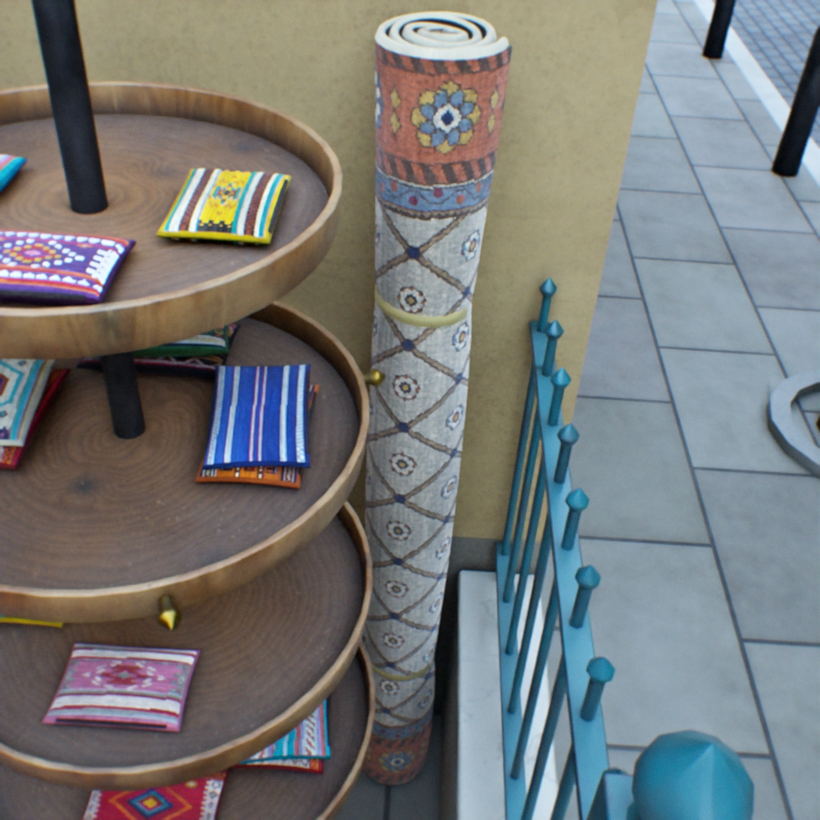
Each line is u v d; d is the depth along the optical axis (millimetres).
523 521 1439
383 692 1687
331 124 1194
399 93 1008
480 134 1042
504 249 1298
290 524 860
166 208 840
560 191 1241
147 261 768
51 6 715
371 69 1149
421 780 1884
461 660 1552
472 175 1071
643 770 543
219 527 896
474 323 1376
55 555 857
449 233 1107
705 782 518
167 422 1011
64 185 864
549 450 1145
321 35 1126
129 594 792
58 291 697
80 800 1215
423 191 1068
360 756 1251
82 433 989
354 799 1845
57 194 850
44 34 728
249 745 983
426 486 1360
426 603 1541
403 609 1533
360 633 1101
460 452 1384
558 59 1134
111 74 1164
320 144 891
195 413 1025
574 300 1345
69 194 819
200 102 985
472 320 1373
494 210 1262
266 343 1135
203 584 819
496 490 1585
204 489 935
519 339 1391
